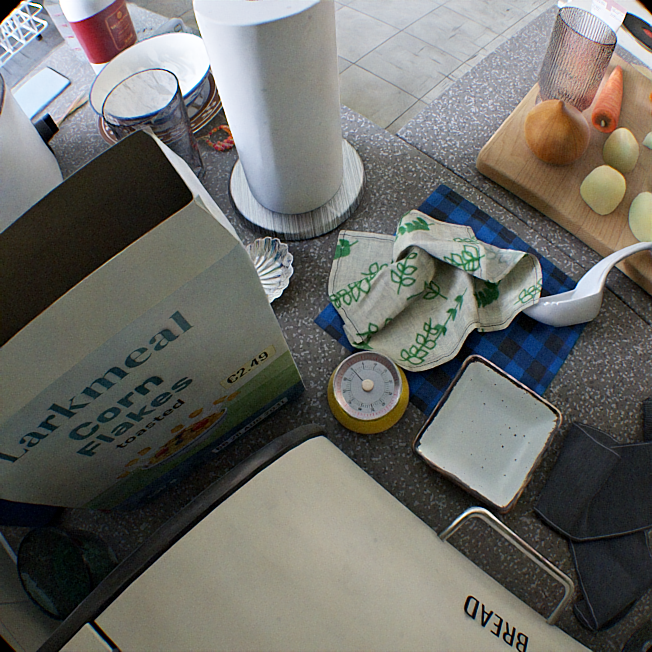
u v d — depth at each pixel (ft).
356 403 1.269
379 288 1.405
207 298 0.666
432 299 1.470
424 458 1.232
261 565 0.775
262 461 0.925
